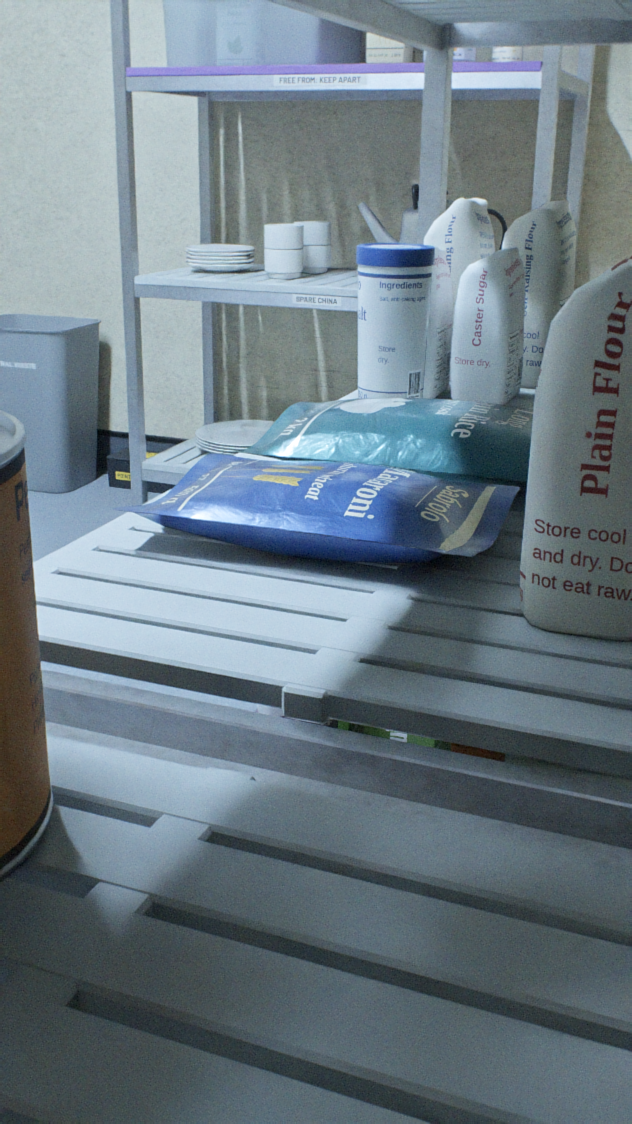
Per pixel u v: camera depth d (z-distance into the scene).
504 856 0.420
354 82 2.099
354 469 0.772
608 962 0.365
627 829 0.480
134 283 2.400
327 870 0.421
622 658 0.588
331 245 2.660
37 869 0.411
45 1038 0.330
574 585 0.602
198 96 2.564
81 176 2.844
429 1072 0.320
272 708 0.984
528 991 0.352
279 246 2.329
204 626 0.621
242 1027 0.336
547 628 0.619
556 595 0.608
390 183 2.563
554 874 0.409
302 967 0.361
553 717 0.525
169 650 0.590
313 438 0.873
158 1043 0.329
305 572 0.703
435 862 0.415
